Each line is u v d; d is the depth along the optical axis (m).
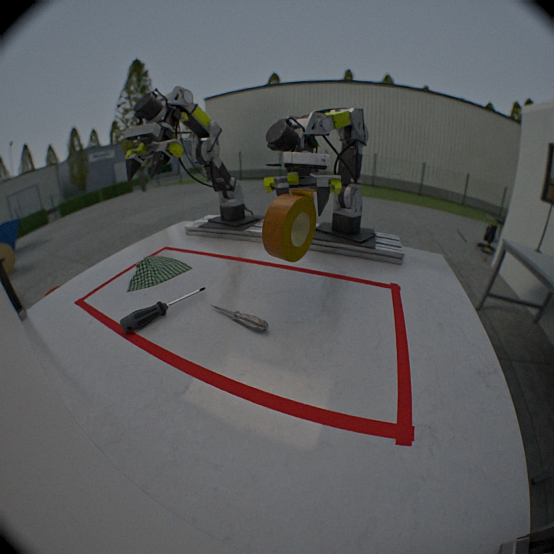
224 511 0.143
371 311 0.432
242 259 0.639
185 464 0.184
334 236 0.680
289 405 0.264
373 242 0.646
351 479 0.175
